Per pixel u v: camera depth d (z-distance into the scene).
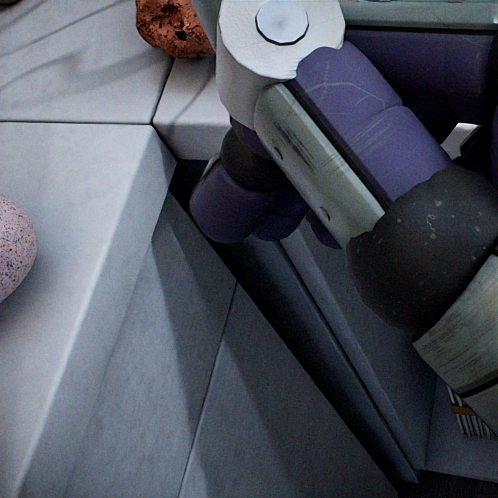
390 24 0.108
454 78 0.101
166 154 0.339
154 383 0.370
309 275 0.521
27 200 0.324
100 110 0.340
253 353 0.490
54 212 0.316
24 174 0.333
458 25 0.101
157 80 0.340
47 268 0.302
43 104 0.353
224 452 0.455
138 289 0.352
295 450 0.581
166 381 0.382
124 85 0.344
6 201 0.277
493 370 0.086
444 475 1.071
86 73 0.355
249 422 0.490
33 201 0.323
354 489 0.765
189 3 0.307
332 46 0.098
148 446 0.368
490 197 0.092
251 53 0.097
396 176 0.092
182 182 0.435
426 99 0.106
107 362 0.303
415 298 0.090
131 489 0.355
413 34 0.105
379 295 0.093
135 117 0.331
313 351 0.654
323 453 0.654
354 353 0.647
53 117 0.346
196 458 0.419
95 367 0.296
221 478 0.453
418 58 0.104
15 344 0.287
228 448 0.460
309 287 0.540
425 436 0.981
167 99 0.332
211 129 0.321
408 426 0.860
